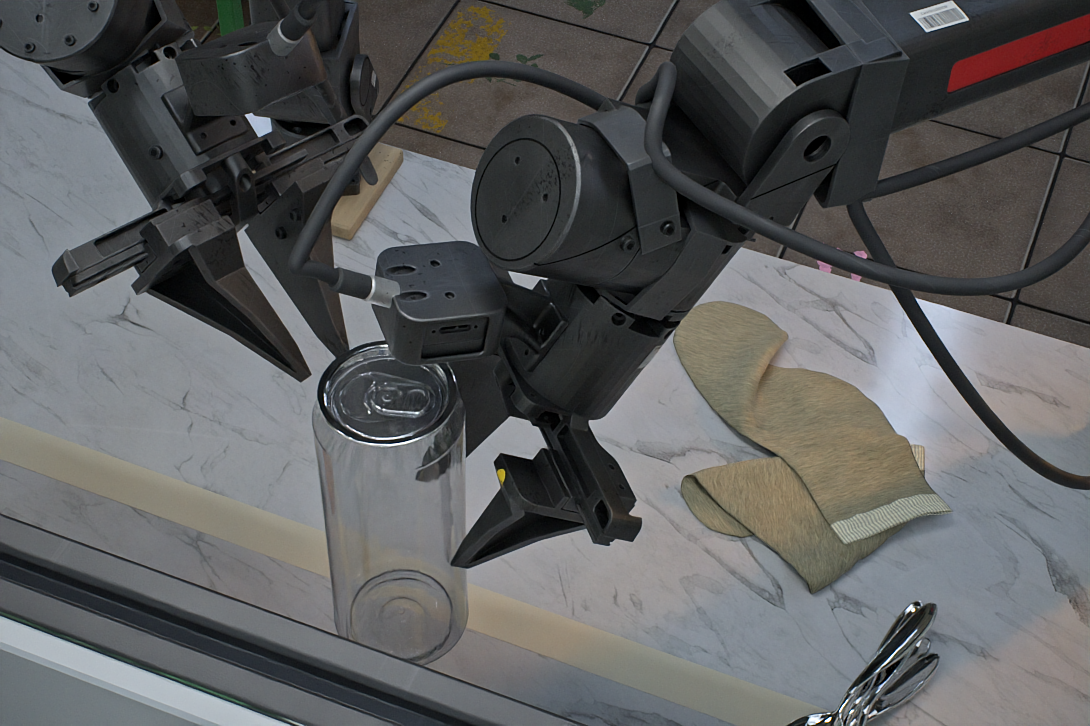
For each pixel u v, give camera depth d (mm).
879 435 1169
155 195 814
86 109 1374
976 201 2502
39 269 1265
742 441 1177
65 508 1133
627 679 1060
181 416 1182
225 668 332
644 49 2702
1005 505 1147
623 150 716
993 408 1199
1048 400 1204
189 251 790
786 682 1061
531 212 720
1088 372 1221
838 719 1019
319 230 723
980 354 1229
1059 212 2491
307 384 1202
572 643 1075
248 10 2745
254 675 331
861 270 709
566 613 1089
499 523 813
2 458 1157
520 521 835
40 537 350
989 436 1183
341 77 1190
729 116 729
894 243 2447
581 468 797
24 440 1167
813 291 1265
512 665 1065
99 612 345
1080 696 1058
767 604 1096
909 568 1115
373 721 325
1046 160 2559
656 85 747
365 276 742
